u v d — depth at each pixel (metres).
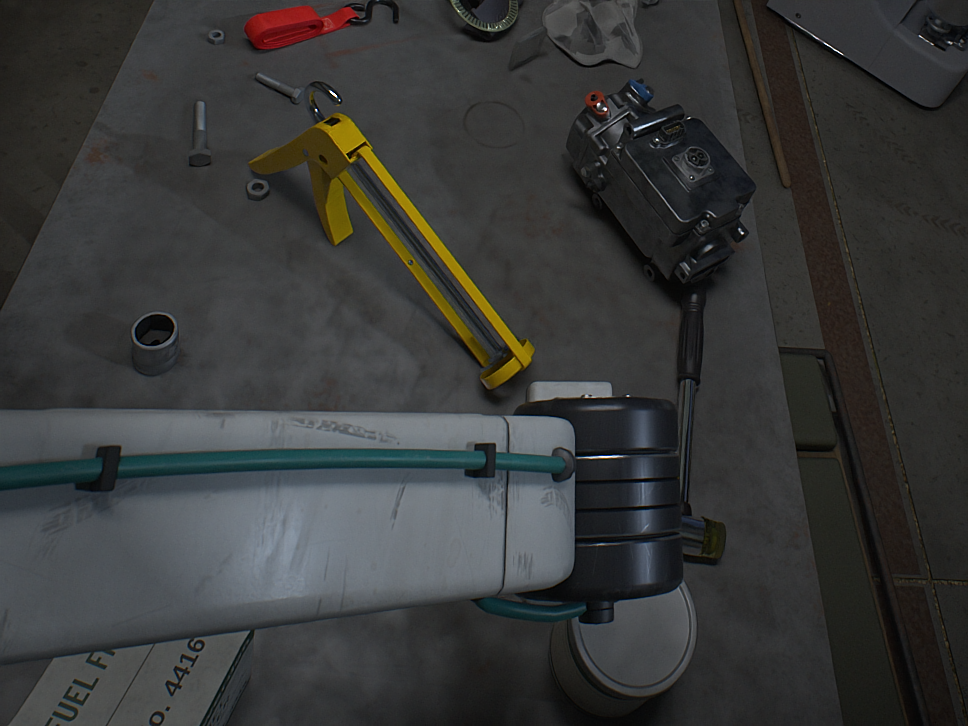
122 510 0.264
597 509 0.387
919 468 1.900
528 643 0.725
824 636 0.797
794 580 0.823
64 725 0.514
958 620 1.702
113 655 0.542
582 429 0.399
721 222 0.933
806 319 2.080
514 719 0.688
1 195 1.717
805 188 2.371
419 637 0.706
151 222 0.876
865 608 1.566
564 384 0.537
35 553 0.248
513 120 1.105
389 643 0.698
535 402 0.416
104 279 0.825
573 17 1.224
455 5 1.150
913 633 1.660
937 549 1.787
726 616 0.784
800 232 2.259
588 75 1.199
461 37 1.177
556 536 0.361
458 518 0.334
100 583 0.256
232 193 0.923
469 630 0.719
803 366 1.848
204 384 0.788
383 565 0.310
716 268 0.999
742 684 0.751
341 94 1.053
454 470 0.339
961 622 1.701
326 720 0.654
